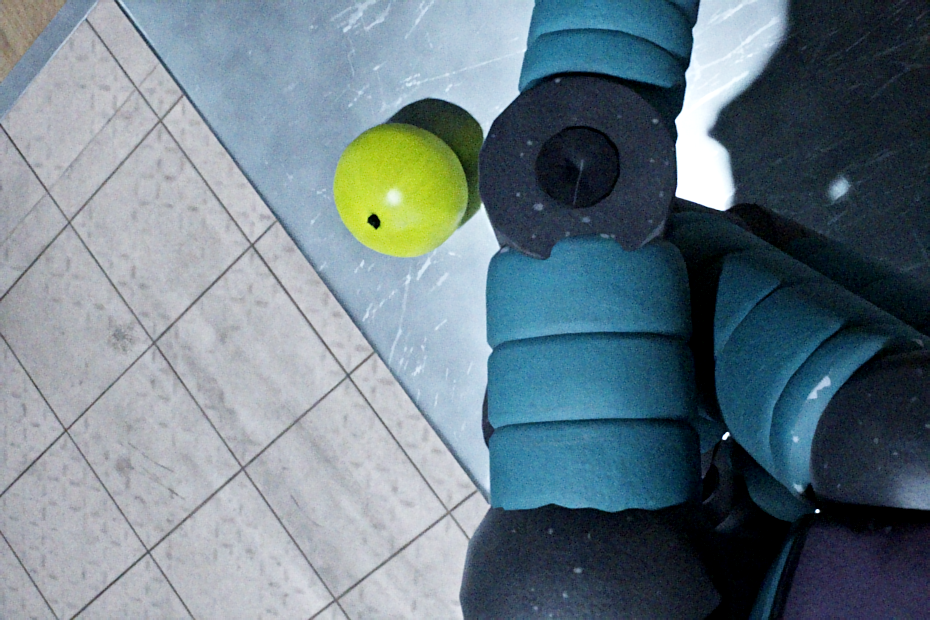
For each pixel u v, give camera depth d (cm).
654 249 8.5
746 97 22.5
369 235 23.4
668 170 8.5
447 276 25.5
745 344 8.8
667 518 8.0
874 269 11.0
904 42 21.2
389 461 129.5
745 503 13.7
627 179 8.5
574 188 8.5
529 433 8.2
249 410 136.4
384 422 129.3
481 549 8.3
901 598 6.7
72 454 148.3
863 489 7.3
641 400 8.1
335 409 131.6
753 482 13.7
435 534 128.3
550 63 9.0
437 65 25.0
